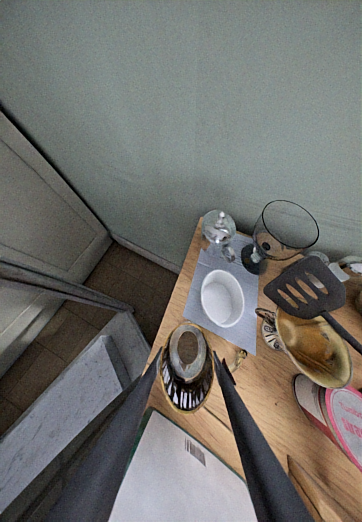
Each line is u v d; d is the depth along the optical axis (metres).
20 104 0.507
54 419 0.587
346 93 0.194
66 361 0.873
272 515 0.052
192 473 0.160
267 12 0.178
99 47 0.276
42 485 0.188
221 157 0.303
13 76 0.436
